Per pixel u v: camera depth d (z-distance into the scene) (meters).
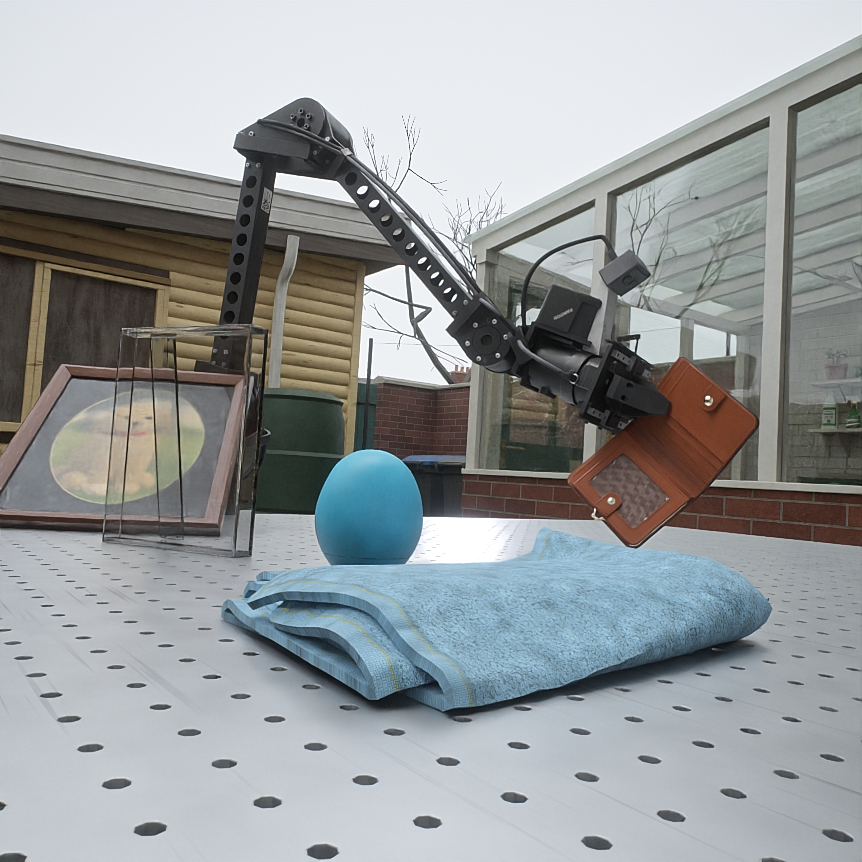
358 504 0.508
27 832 0.147
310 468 3.787
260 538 0.771
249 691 0.247
